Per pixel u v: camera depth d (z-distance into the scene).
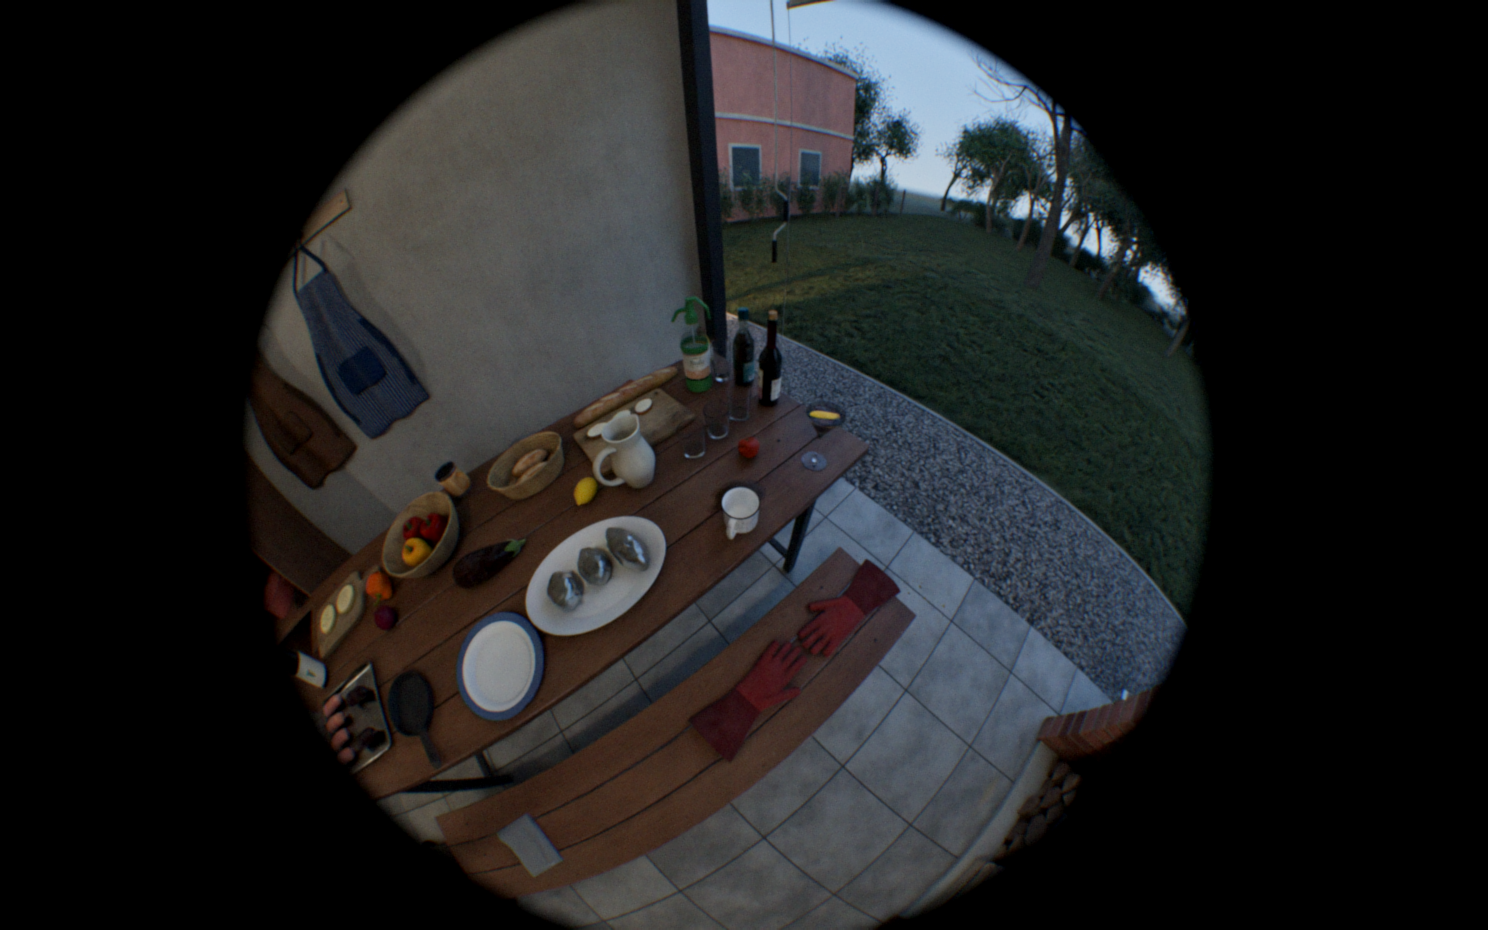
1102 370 2.677
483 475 0.904
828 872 0.583
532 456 0.875
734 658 0.803
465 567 0.602
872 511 1.604
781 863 0.633
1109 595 1.051
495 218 0.836
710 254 1.402
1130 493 1.434
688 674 1.141
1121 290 5.591
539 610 0.600
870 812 0.731
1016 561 1.319
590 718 1.016
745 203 7.628
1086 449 1.760
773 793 0.828
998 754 0.758
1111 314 5.136
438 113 0.414
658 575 0.674
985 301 3.903
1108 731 0.402
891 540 1.483
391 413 0.922
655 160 1.059
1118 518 1.320
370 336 0.708
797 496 0.798
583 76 0.632
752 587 1.376
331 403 0.700
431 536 0.656
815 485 0.818
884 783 0.800
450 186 0.646
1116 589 1.055
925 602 1.258
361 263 0.563
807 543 1.507
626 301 1.422
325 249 0.411
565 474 0.888
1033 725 0.787
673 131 1.004
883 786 0.792
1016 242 12.795
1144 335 4.614
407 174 0.500
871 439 1.961
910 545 1.454
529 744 0.917
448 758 0.374
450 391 1.085
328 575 0.751
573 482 0.866
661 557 0.672
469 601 0.624
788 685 0.746
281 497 0.578
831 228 7.690
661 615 0.614
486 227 0.834
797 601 0.901
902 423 2.050
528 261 1.023
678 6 0.482
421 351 0.914
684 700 0.732
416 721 0.405
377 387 0.808
